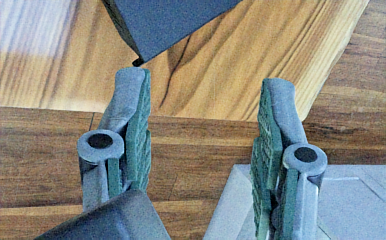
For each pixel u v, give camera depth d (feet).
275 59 2.048
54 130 4.752
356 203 5.865
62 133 4.809
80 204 5.370
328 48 2.150
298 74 2.151
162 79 1.852
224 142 5.849
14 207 5.010
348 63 6.087
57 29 1.575
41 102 1.682
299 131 0.766
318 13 2.021
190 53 1.847
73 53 1.641
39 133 4.697
